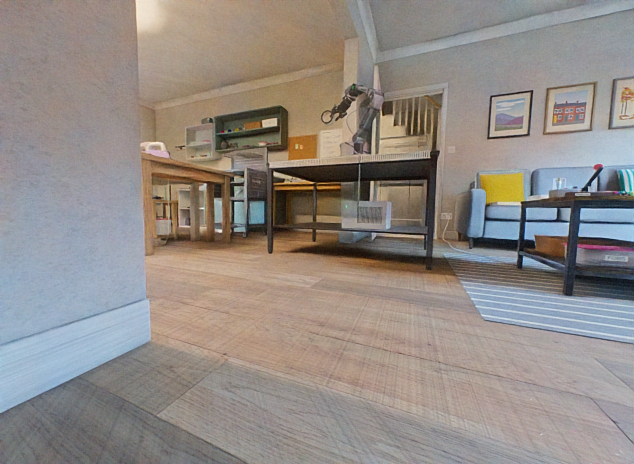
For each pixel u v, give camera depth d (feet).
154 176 6.930
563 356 2.067
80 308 1.752
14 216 1.445
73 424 1.340
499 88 9.772
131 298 2.066
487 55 9.858
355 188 9.243
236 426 1.345
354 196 9.155
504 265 5.600
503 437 1.310
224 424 1.356
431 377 1.776
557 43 9.023
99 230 1.836
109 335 1.885
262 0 8.533
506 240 9.947
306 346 2.150
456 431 1.339
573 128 8.971
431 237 5.019
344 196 9.155
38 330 1.560
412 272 4.855
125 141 1.970
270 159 14.092
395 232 5.405
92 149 1.774
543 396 1.611
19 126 1.447
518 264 5.289
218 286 3.759
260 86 14.005
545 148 9.336
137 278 2.104
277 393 1.592
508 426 1.379
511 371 1.858
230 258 5.900
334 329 2.464
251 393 1.588
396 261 5.898
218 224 10.783
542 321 2.705
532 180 8.872
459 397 1.589
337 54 11.406
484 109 10.006
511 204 7.587
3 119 1.391
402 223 15.344
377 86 9.107
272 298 3.295
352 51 8.717
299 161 5.976
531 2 8.417
